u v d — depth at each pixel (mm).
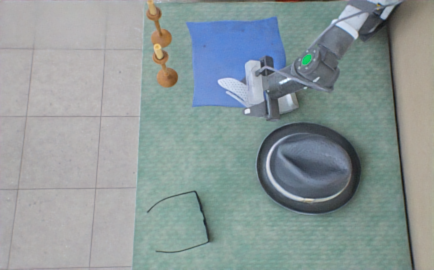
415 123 1147
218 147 1230
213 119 1250
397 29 1268
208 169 1215
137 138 2064
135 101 2108
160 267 1153
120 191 2004
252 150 1228
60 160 2039
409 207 1189
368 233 1174
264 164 1217
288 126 1234
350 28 894
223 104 1260
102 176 2021
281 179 1142
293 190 1145
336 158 1110
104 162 2036
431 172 1062
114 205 1989
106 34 2191
